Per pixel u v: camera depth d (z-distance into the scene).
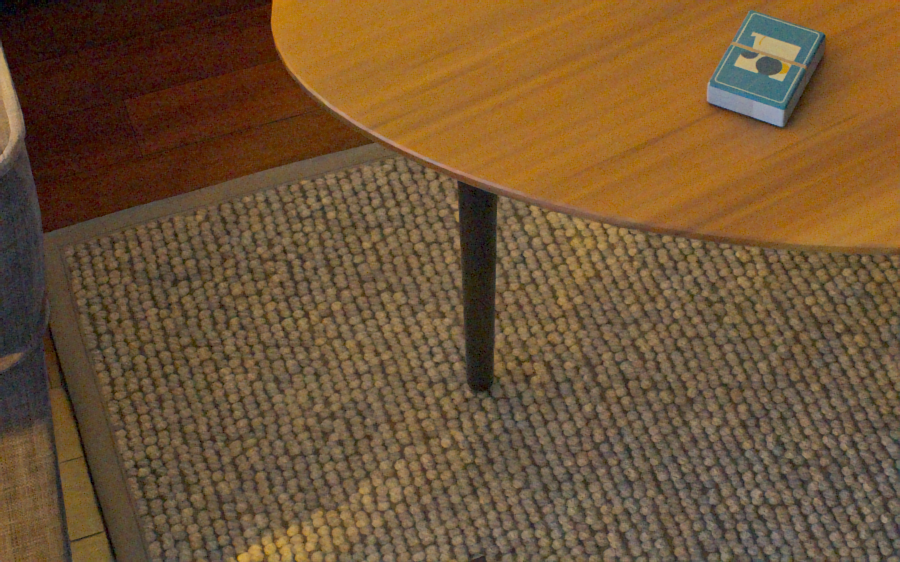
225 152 2.571
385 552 2.199
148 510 2.227
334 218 2.477
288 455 2.276
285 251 2.452
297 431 2.296
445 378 2.337
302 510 2.233
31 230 1.862
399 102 1.950
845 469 2.253
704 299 2.398
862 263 2.426
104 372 2.340
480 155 1.908
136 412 2.306
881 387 2.318
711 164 1.896
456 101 1.949
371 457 2.270
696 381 2.327
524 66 1.976
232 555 2.197
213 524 2.220
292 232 2.466
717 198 1.871
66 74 2.657
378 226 2.472
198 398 2.324
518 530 2.213
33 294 1.890
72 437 2.315
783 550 2.193
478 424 2.298
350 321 2.388
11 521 2.009
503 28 2.007
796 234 1.844
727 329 2.371
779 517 2.217
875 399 2.309
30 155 2.573
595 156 1.904
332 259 2.444
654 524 2.214
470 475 2.256
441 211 2.485
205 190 2.507
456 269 2.432
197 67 2.661
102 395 2.321
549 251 2.445
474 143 1.917
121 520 2.221
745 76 1.933
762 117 1.922
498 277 2.423
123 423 2.297
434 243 2.456
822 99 1.942
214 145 2.578
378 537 2.211
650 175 1.889
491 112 1.940
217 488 2.250
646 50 1.986
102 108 2.620
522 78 1.966
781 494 2.235
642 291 2.407
